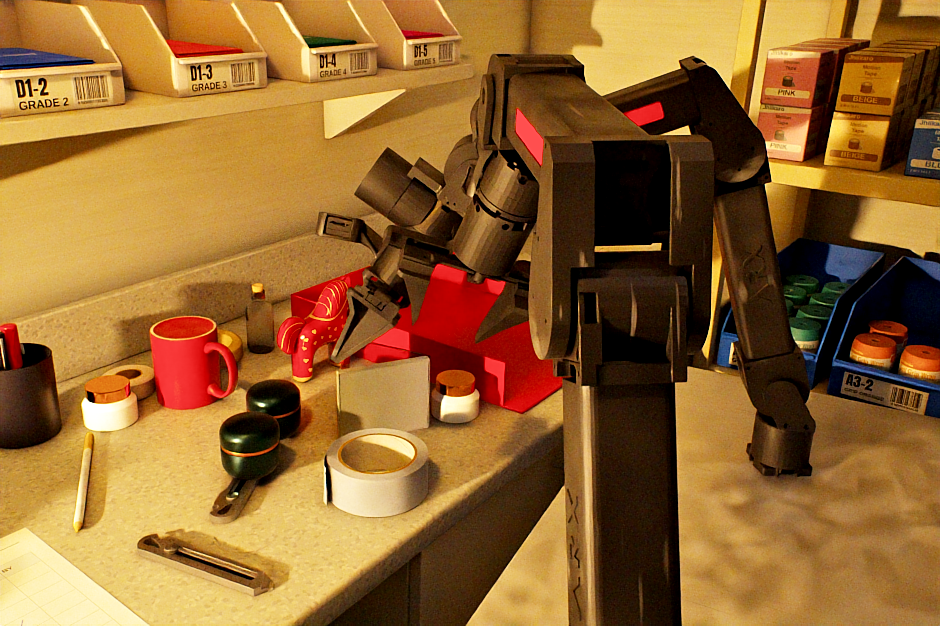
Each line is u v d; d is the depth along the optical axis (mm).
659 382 469
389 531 927
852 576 846
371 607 1076
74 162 1213
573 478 492
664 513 475
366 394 1076
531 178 700
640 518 473
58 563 873
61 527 926
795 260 1708
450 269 1611
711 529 906
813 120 1300
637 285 467
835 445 1070
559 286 461
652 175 476
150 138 1296
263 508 961
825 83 1303
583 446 473
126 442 1083
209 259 1431
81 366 1244
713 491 970
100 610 813
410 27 1543
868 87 1233
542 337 484
